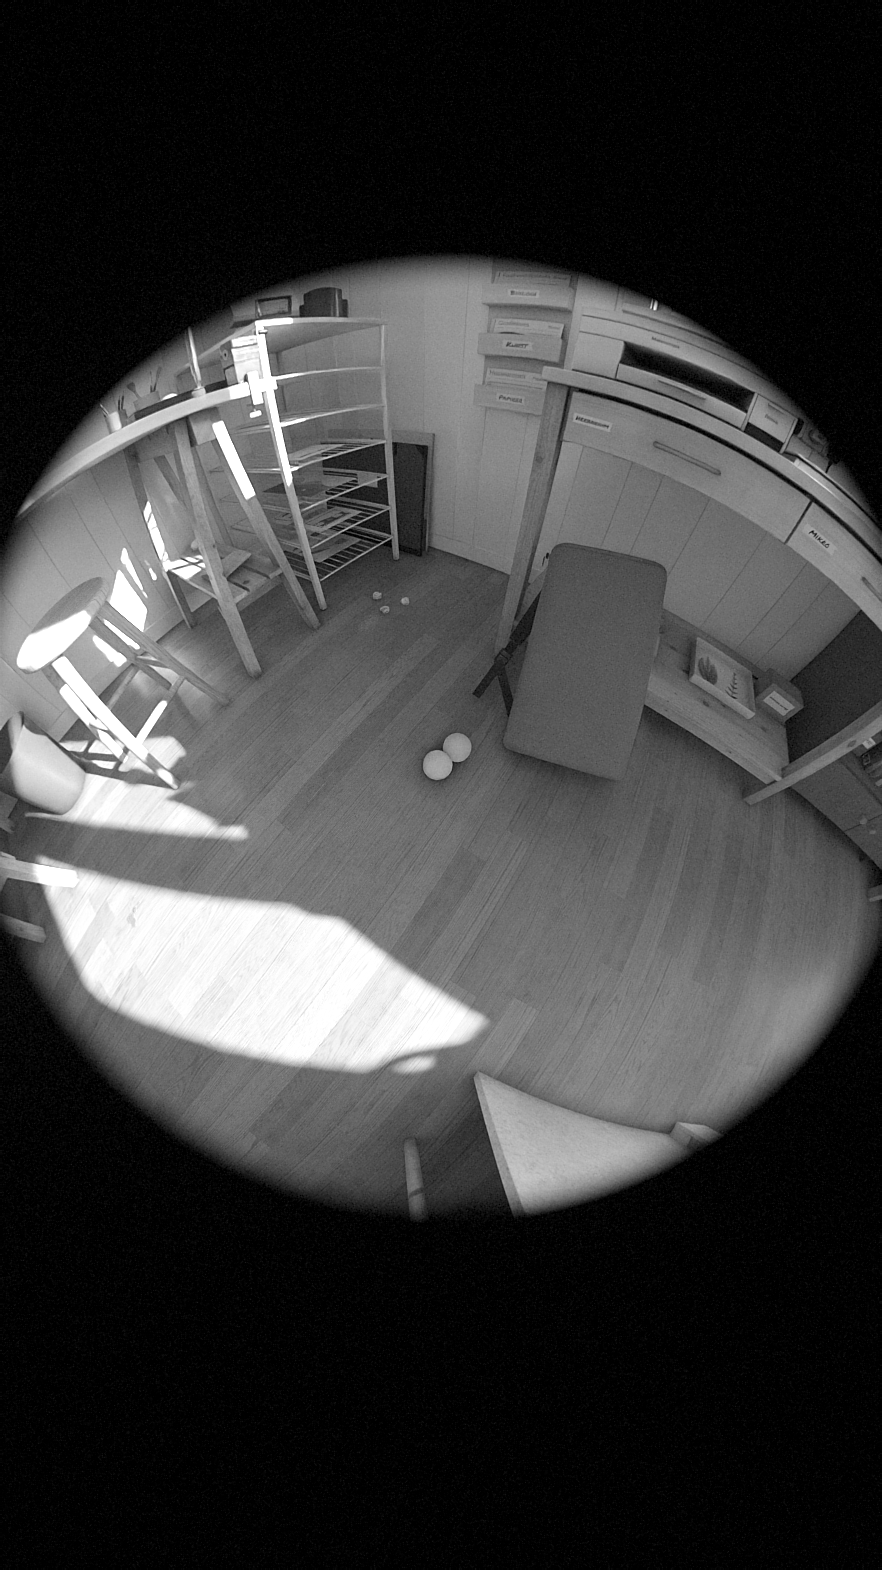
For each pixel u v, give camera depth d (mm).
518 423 727
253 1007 458
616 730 572
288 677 884
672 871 633
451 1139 342
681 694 712
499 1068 430
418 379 722
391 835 668
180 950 492
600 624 574
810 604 568
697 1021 443
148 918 513
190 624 990
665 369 333
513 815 701
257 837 644
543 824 692
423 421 855
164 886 558
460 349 585
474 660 940
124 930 484
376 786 724
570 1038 457
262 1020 447
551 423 397
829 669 559
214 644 959
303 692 857
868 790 452
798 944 493
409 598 1091
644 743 815
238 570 751
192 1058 368
